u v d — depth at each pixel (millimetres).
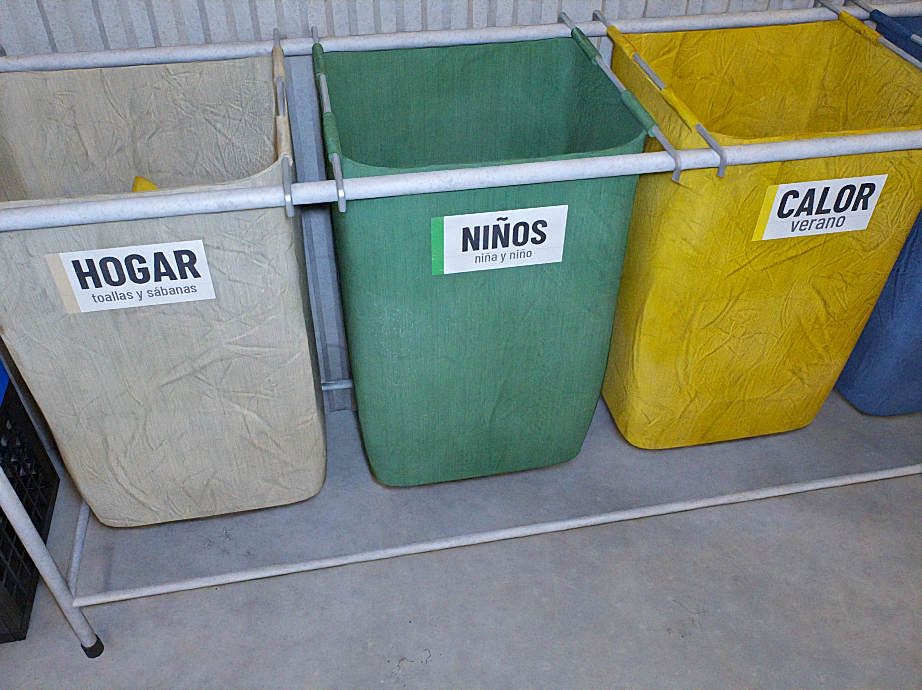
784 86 1265
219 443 1094
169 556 1422
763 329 1143
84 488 1108
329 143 871
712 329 1130
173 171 1166
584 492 1539
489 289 1008
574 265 1010
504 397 1139
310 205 1355
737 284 1081
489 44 1132
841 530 1482
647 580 1399
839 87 1219
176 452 1088
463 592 1377
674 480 1564
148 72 1068
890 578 1408
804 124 1303
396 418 1123
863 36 1149
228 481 1146
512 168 854
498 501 1521
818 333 1173
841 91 1215
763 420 1299
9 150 1057
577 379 1149
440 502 1517
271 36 1150
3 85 1027
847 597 1379
